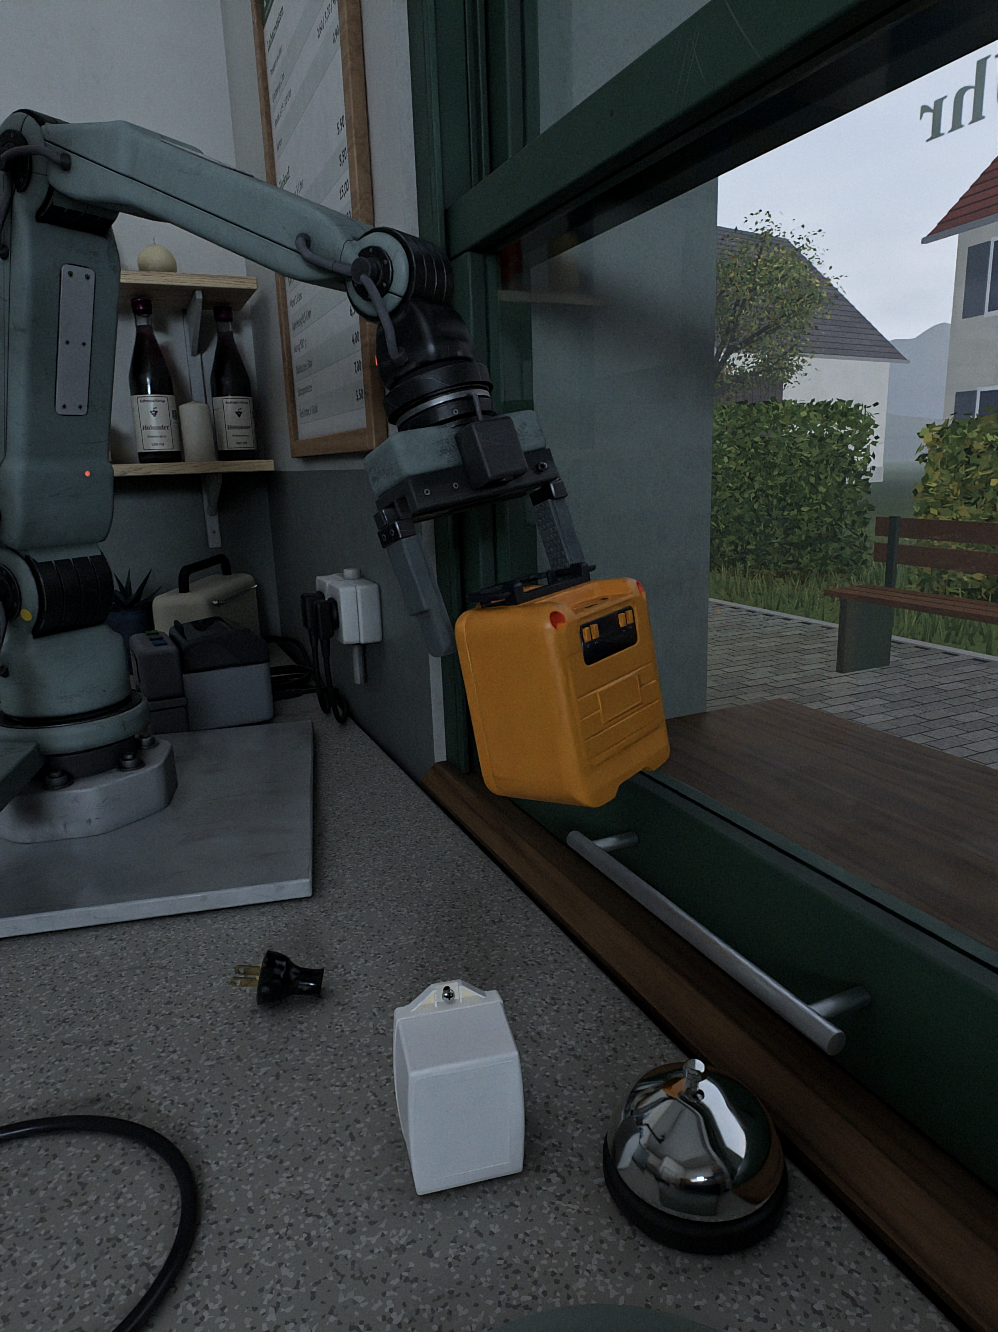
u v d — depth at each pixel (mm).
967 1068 360
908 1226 356
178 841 738
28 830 741
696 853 522
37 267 642
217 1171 411
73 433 720
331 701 1049
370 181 844
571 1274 352
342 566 1166
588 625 471
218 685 1082
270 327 1415
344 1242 371
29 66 1364
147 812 792
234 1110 449
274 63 1123
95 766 778
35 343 663
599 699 477
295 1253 366
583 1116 437
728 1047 463
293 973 533
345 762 971
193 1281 355
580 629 466
